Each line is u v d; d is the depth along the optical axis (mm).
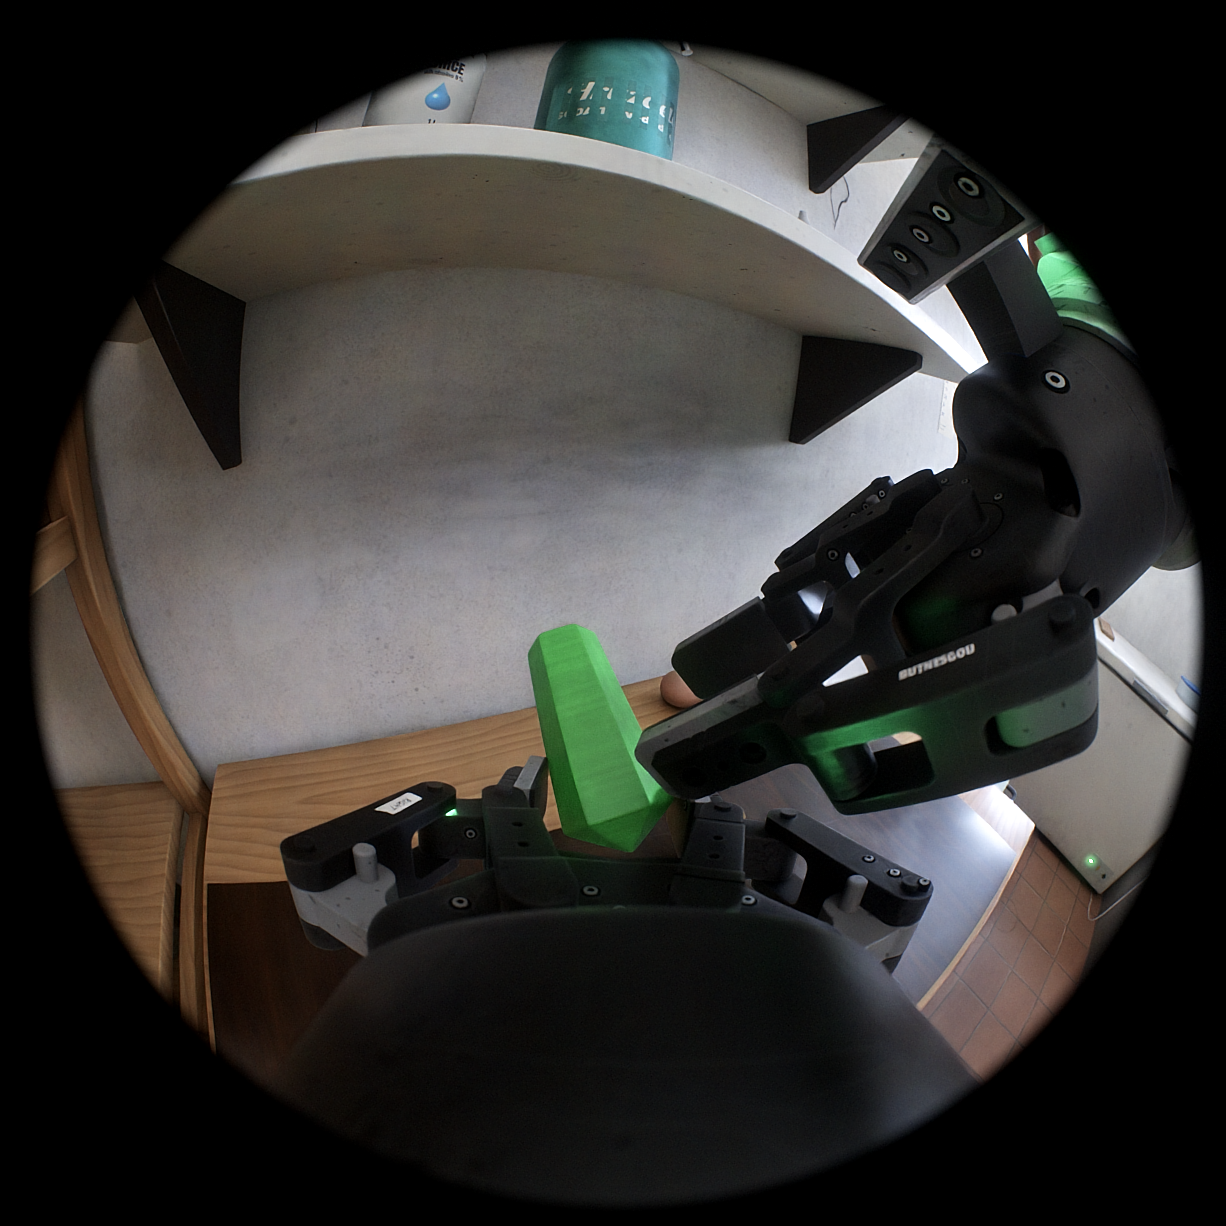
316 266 169
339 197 89
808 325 372
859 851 85
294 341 227
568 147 97
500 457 375
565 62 84
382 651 412
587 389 377
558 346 342
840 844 90
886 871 74
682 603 569
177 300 84
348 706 419
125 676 205
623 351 370
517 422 365
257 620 325
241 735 361
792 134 243
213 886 210
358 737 443
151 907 158
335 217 108
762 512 554
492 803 106
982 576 63
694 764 100
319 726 411
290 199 71
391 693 439
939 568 74
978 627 70
